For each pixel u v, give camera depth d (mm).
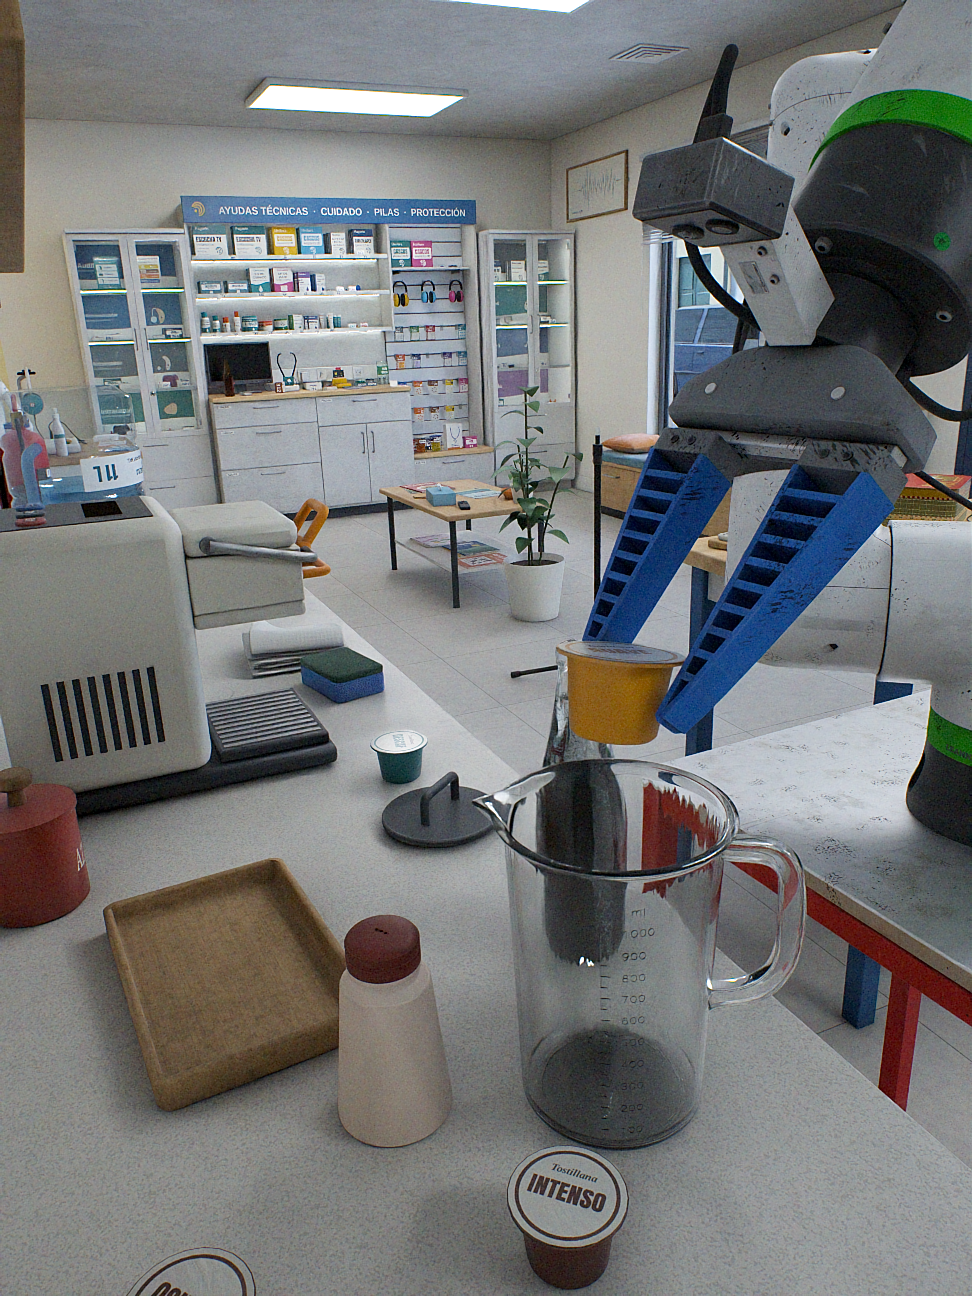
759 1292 415
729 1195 462
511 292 7612
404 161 7021
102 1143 505
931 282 386
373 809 846
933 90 386
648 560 430
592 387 7459
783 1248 434
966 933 680
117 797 851
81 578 787
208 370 6684
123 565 798
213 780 883
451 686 3676
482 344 7399
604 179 6829
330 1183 476
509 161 7337
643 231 6477
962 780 791
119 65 4932
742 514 815
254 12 4198
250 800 870
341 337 7158
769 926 2162
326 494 6930
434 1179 476
